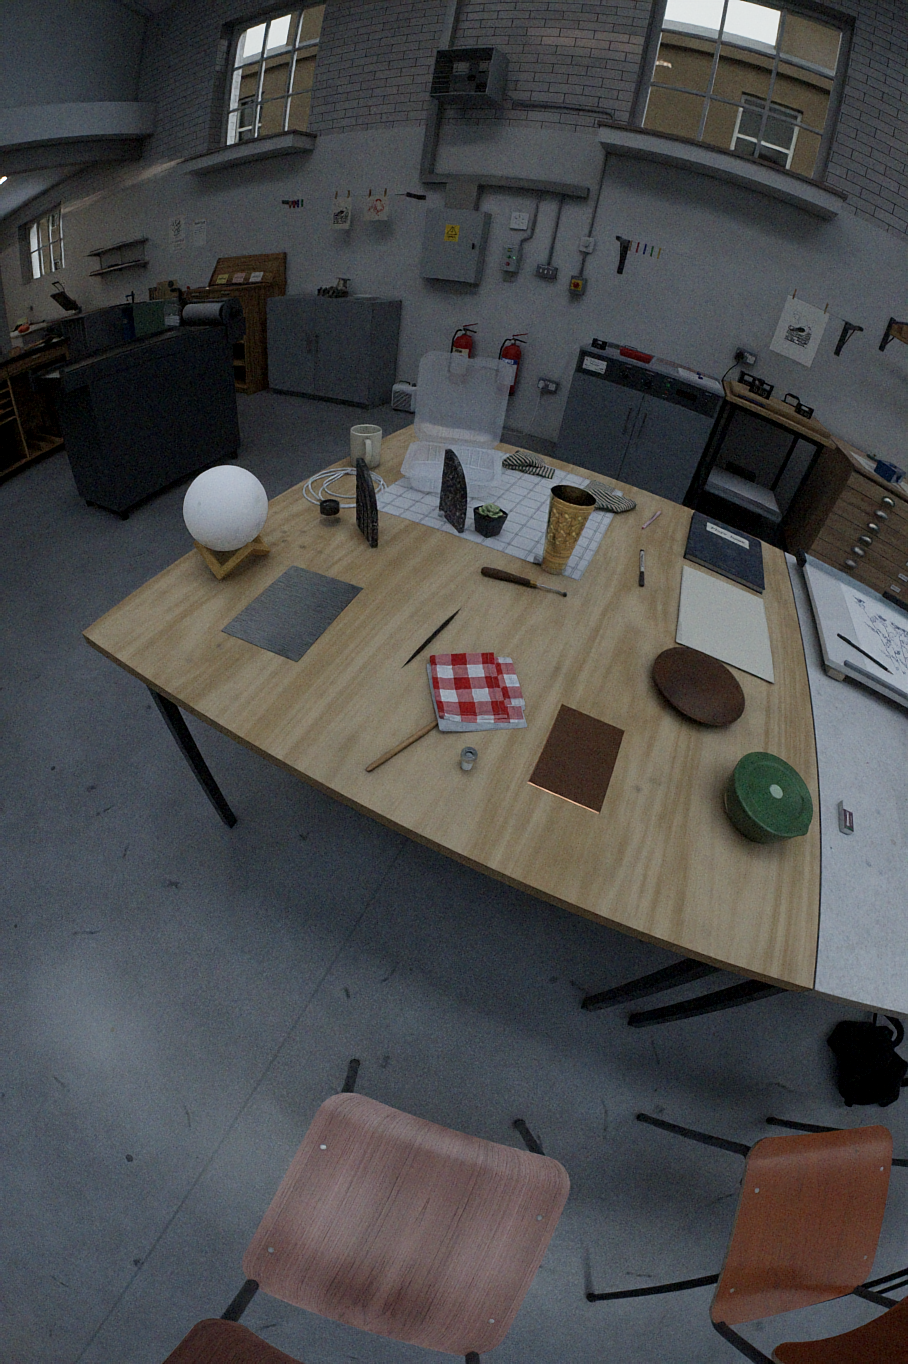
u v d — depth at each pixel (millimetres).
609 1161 765
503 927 1161
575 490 857
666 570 1009
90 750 1293
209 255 3290
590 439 2711
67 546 1983
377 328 3119
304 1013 946
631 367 2316
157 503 2314
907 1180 570
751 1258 340
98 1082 699
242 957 1006
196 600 750
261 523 762
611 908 505
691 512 1262
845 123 1051
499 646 767
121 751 1315
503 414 3570
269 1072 834
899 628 984
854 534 2244
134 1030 816
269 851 1206
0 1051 645
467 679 699
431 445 1304
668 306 2524
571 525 831
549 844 552
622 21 1068
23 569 1829
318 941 1070
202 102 2010
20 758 1210
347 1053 899
